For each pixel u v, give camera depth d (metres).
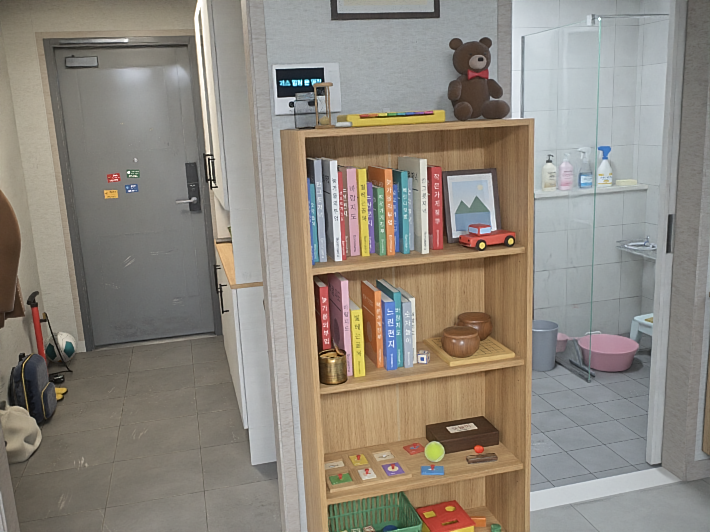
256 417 3.045
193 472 3.048
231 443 3.304
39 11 4.273
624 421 3.330
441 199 2.040
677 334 2.729
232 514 2.708
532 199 2.009
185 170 4.749
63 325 4.691
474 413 2.457
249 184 2.830
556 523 2.547
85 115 4.520
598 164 4.453
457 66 2.044
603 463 2.953
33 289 4.382
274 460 3.108
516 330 2.161
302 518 2.392
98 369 4.400
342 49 2.101
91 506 2.815
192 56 4.545
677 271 2.693
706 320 2.657
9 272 3.228
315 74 2.076
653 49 4.219
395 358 2.088
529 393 2.142
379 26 2.115
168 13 4.459
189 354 4.599
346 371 2.022
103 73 4.496
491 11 2.194
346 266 1.922
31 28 4.281
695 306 2.625
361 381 2.016
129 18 4.408
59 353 4.240
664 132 2.625
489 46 2.068
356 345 2.031
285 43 2.056
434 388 2.396
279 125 2.100
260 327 2.965
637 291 4.549
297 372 2.241
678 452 2.793
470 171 2.168
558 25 4.191
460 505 2.522
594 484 2.794
